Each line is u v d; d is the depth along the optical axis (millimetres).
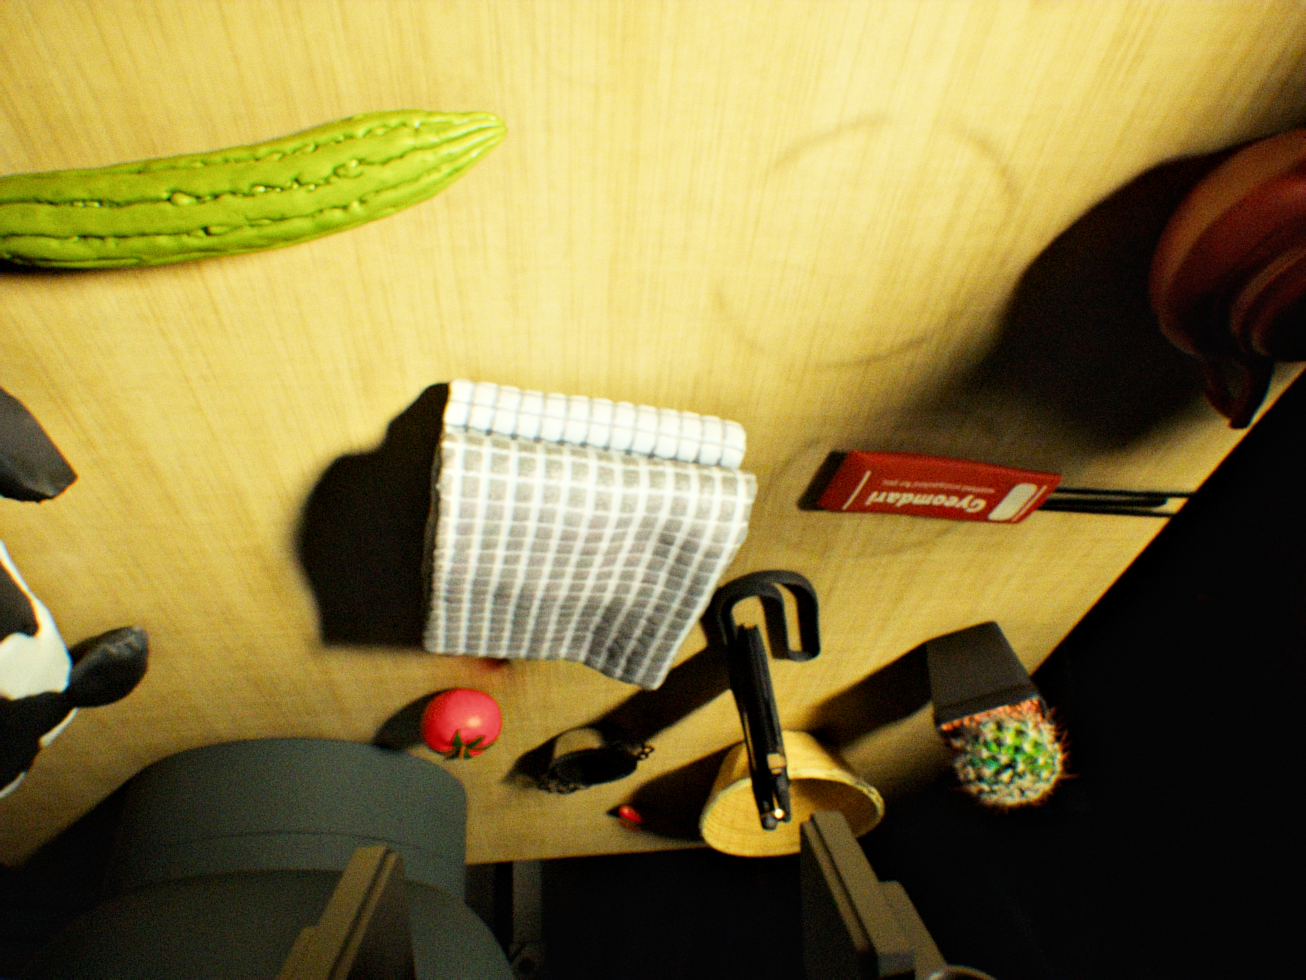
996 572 590
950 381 440
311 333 381
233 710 651
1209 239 324
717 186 341
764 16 293
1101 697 2707
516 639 482
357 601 550
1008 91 321
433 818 732
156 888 620
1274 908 3012
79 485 444
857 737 800
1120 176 354
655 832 966
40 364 381
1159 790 2272
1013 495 498
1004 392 449
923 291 392
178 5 275
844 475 475
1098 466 506
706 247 363
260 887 608
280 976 131
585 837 958
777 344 410
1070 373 443
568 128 317
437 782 753
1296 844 3154
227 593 531
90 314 363
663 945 2824
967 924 2920
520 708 691
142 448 427
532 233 351
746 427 453
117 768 713
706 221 353
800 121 323
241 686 623
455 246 352
